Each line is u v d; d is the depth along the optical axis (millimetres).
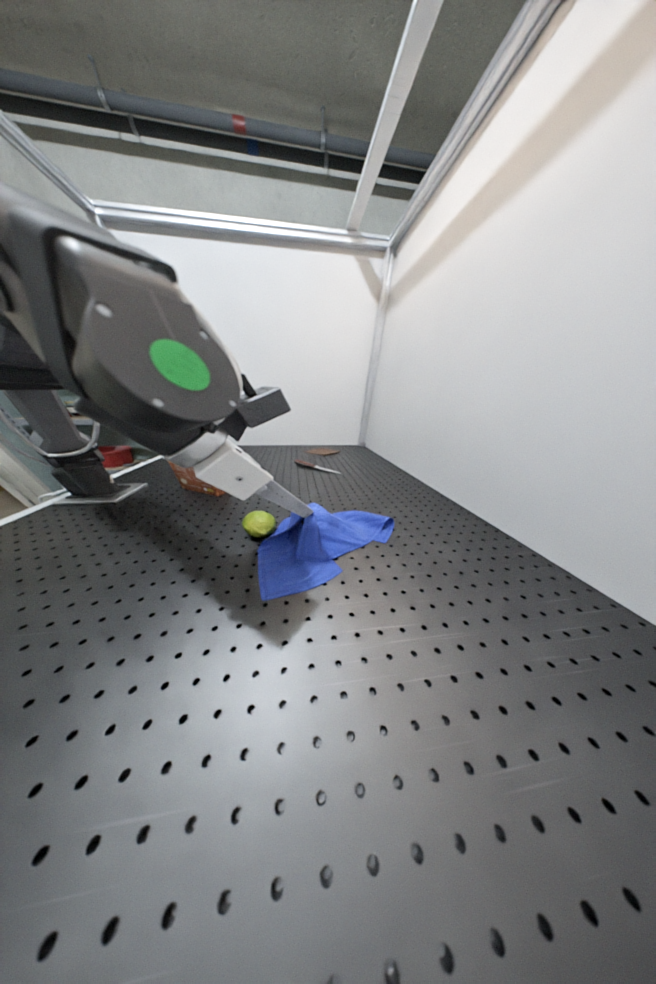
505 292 365
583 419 277
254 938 93
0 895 100
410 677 183
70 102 743
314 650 202
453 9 600
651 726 158
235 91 768
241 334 826
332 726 155
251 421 166
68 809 121
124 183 939
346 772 135
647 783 134
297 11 608
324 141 843
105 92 729
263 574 288
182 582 274
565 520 303
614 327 246
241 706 164
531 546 351
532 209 318
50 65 716
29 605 239
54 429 363
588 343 268
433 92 760
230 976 87
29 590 258
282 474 687
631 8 220
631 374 236
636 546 240
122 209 601
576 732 154
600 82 244
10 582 268
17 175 895
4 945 91
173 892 101
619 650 207
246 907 99
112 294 73
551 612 244
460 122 401
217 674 182
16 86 708
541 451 327
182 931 94
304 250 703
